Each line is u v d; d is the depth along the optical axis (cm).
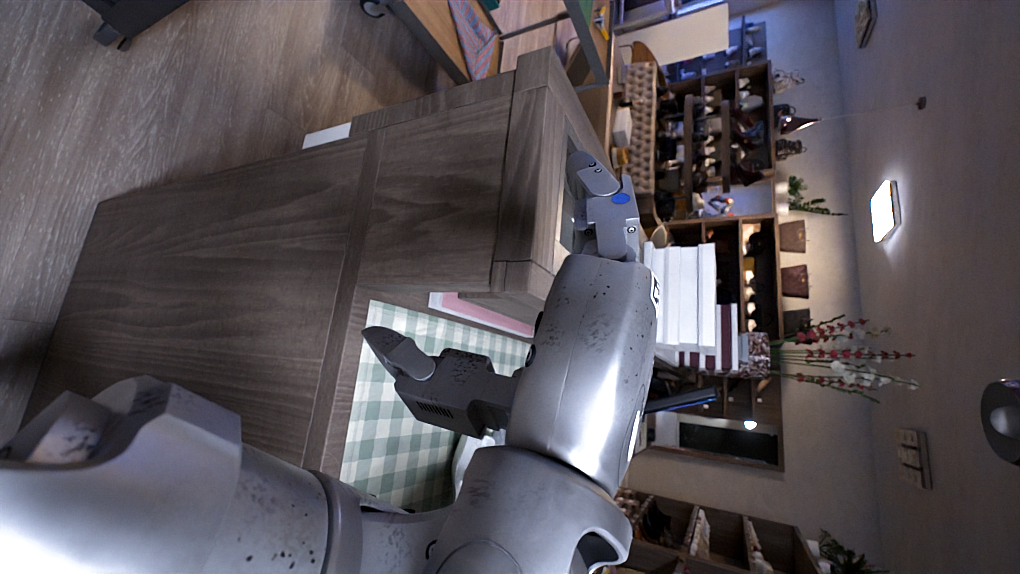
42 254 86.4
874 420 451.4
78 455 7.1
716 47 485.3
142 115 101.5
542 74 40.7
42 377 83.8
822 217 531.0
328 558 9.7
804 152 559.3
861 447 459.7
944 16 298.2
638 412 14.9
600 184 19.3
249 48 124.7
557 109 42.1
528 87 41.1
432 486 57.9
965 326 277.4
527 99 40.8
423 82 197.0
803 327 470.8
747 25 628.2
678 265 82.6
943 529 309.4
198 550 7.1
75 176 90.9
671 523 448.2
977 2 259.5
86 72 92.7
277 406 47.7
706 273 79.5
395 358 18.0
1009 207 232.9
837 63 567.1
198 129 112.3
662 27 496.3
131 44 99.8
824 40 582.2
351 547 10.2
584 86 188.7
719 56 623.3
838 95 556.8
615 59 378.7
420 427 55.8
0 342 81.2
